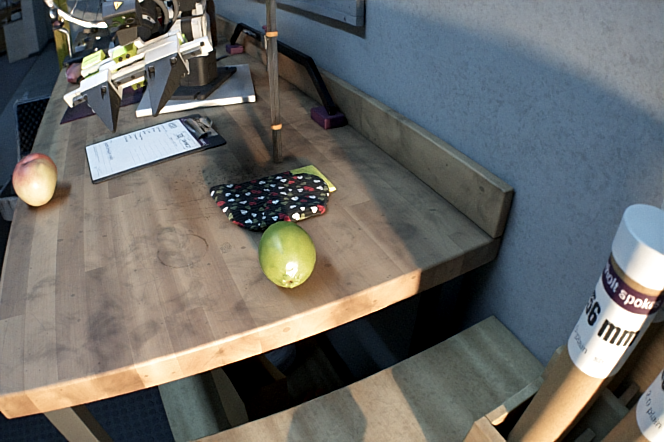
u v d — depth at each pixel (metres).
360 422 0.447
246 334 0.409
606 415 0.275
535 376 0.479
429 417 0.447
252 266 0.487
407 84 0.636
